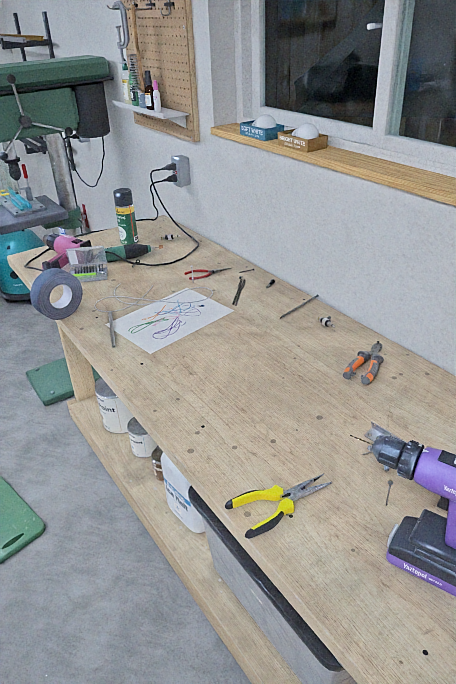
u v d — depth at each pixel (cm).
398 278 128.7
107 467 203.2
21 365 290.2
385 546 85.4
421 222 117.6
